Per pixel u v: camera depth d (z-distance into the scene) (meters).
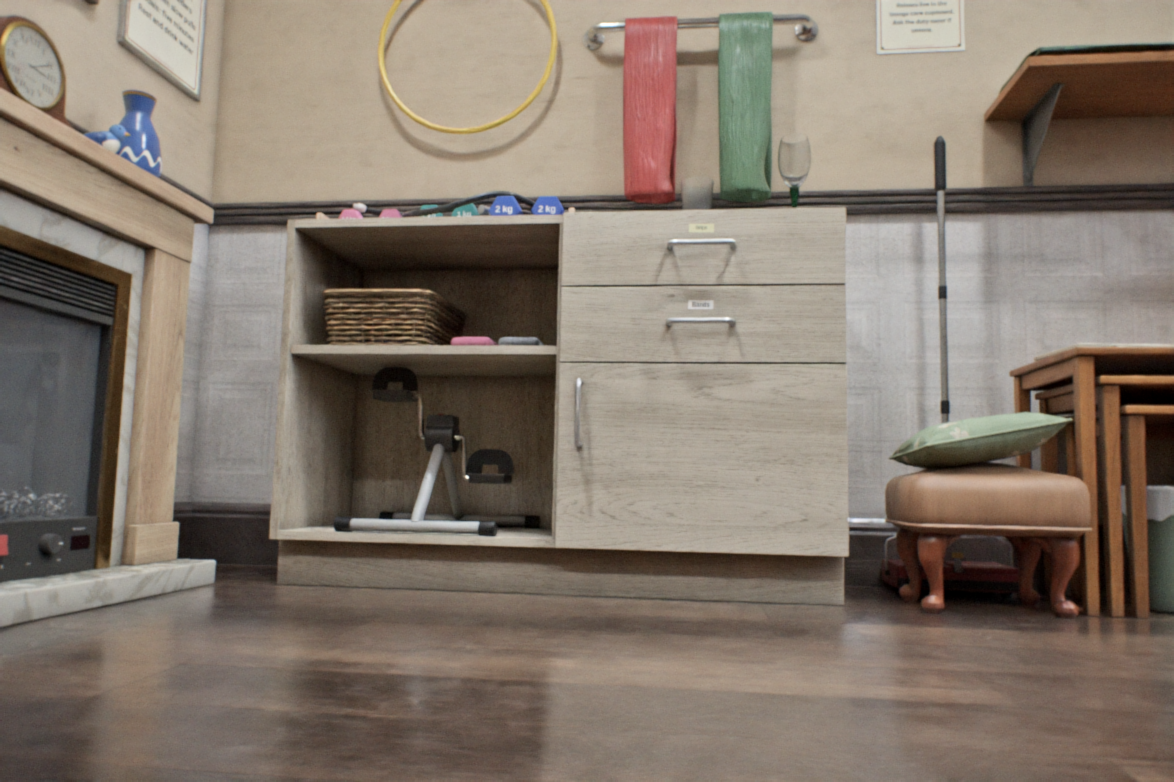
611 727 0.821
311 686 0.956
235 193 2.372
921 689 1.003
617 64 2.274
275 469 1.829
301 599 1.627
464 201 1.923
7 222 1.417
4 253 1.402
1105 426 1.650
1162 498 1.679
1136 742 0.808
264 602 1.579
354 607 1.542
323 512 2.037
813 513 1.664
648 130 2.146
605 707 0.893
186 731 0.780
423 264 2.182
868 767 0.719
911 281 2.122
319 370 2.009
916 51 2.177
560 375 1.754
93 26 1.911
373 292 1.873
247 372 2.314
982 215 2.117
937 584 1.627
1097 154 2.098
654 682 1.010
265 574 2.024
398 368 2.009
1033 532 1.589
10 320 1.594
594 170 2.252
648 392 1.728
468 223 1.832
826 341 1.695
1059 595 1.601
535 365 1.975
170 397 1.817
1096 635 1.408
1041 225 2.098
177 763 0.693
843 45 2.204
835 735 0.810
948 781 0.689
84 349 1.660
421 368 2.072
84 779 0.653
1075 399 1.682
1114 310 2.056
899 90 2.175
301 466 1.921
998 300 2.092
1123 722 0.877
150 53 2.098
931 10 2.183
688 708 0.896
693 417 1.712
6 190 1.415
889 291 2.126
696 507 1.693
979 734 0.823
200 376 2.329
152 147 1.834
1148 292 2.051
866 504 2.081
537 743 0.766
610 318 1.753
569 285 1.772
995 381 2.073
